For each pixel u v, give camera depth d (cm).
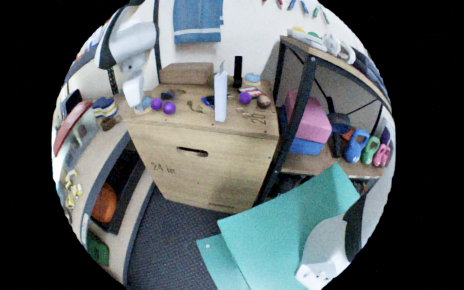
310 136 46.5
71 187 32.2
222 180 59.9
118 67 75.7
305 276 14.4
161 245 67.6
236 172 54.6
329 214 23.5
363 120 69.1
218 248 68.5
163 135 47.8
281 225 23.4
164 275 53.5
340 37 39.2
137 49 25.7
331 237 14.4
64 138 30.4
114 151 49.2
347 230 11.1
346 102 66.6
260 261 18.9
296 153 54.5
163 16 51.3
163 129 45.9
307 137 47.1
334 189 27.6
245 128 41.7
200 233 75.4
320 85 66.0
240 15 49.8
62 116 67.5
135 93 35.3
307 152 52.6
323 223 20.7
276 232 22.5
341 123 46.0
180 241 71.0
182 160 55.4
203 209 86.1
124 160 92.1
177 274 55.6
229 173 55.7
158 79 76.8
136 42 23.6
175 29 52.4
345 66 21.6
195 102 51.0
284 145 43.2
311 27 44.0
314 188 28.3
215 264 61.5
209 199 75.0
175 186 72.2
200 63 61.9
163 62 73.3
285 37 40.7
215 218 82.4
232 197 69.0
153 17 47.9
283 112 61.0
